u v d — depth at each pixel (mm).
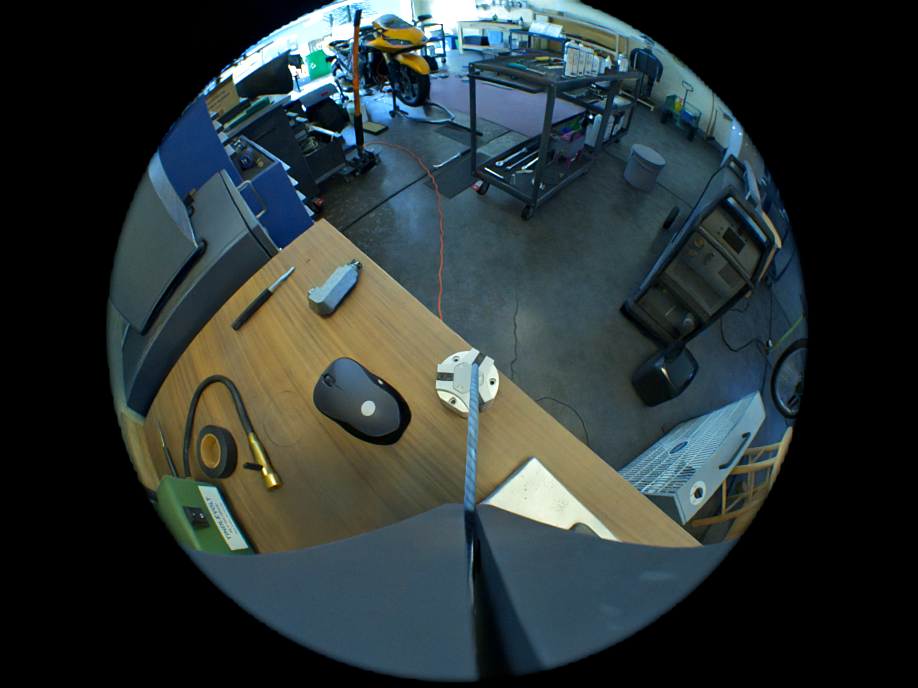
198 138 371
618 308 1297
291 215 775
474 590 53
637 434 1038
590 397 1125
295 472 233
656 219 1572
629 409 1088
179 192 429
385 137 2105
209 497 180
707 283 794
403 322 297
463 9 3065
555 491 206
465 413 228
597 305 1309
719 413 725
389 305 307
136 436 199
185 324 312
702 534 754
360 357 283
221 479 224
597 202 1631
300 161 1316
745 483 757
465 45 3569
